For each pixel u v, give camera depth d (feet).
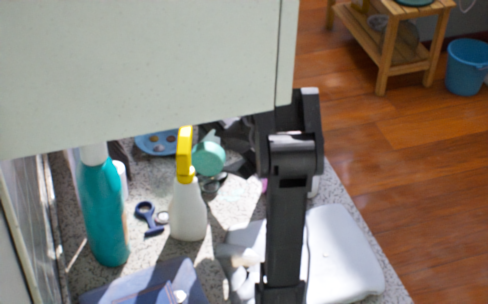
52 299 2.985
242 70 2.068
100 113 2.000
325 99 10.157
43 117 1.944
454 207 8.522
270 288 3.247
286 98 2.211
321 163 2.814
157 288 3.681
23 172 2.777
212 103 2.114
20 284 2.261
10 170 2.277
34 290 2.413
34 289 2.410
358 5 11.105
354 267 3.961
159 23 1.866
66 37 1.801
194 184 3.856
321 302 3.767
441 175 8.961
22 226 2.303
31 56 1.805
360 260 3.996
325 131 9.589
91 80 1.915
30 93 1.878
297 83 10.448
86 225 3.851
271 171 2.808
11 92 1.856
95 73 1.904
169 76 1.994
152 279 3.805
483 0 10.823
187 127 3.775
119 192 3.645
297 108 3.024
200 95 2.078
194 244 4.119
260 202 4.402
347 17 11.032
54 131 1.989
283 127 2.906
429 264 7.819
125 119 2.045
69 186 4.468
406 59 10.147
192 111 2.109
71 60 1.852
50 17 1.749
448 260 7.871
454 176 8.954
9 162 2.297
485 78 10.527
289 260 3.158
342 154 9.226
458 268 7.785
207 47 1.970
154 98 2.028
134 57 1.911
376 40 10.526
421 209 8.481
